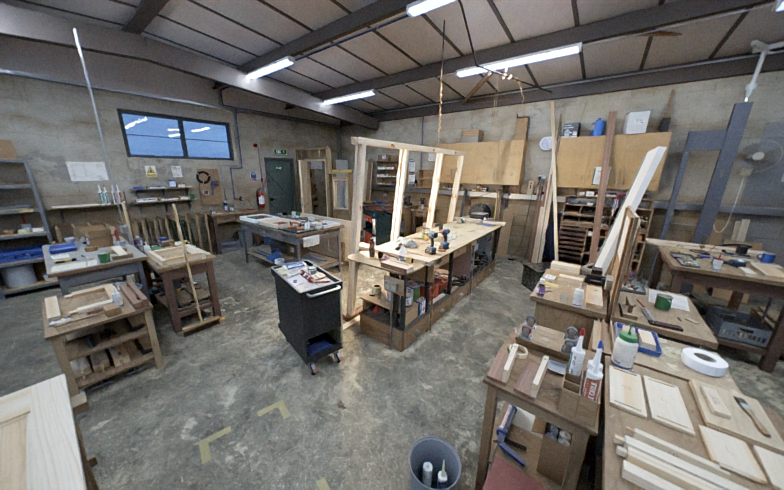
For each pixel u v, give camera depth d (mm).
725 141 3536
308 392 2245
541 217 5277
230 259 5513
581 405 1092
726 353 2776
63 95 4106
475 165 5735
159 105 4979
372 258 2851
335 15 3286
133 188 4794
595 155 4499
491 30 3411
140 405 2108
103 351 2418
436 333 3072
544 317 2126
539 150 5244
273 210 7184
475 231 4177
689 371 1390
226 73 4381
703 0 2620
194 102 5340
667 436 1047
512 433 1569
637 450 966
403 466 1691
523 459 1428
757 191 3757
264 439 1852
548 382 1309
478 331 3118
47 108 4010
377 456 1748
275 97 5064
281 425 1954
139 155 4928
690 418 1124
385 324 2814
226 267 5066
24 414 1132
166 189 5261
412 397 2205
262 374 2437
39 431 1051
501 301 3840
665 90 4094
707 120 3904
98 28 3262
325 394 2227
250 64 4666
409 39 3723
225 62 4799
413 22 3337
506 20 3198
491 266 4743
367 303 3105
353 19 3198
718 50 3552
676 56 3773
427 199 6964
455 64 4146
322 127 7823
